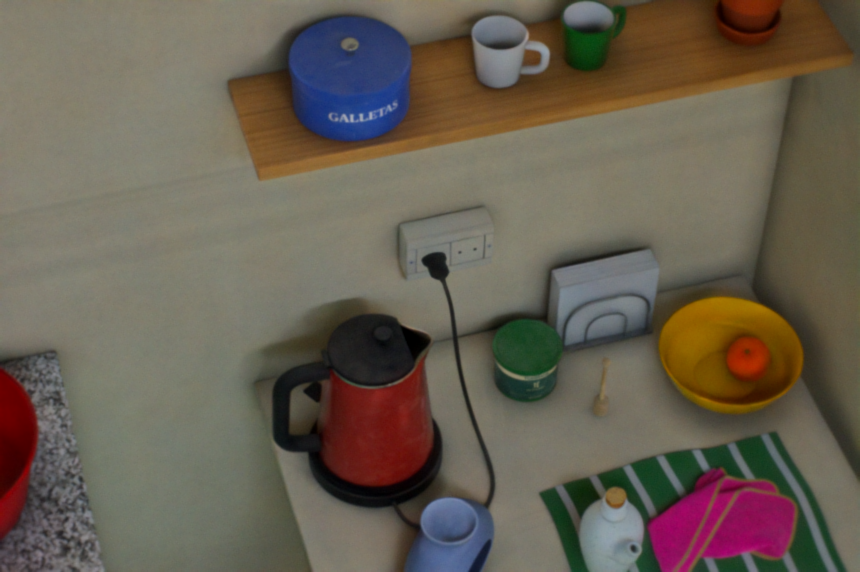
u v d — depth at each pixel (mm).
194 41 2159
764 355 2581
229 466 2734
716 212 2648
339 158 2131
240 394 2627
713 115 2504
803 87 2470
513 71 2187
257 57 2203
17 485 2164
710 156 2560
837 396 2568
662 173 2556
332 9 2185
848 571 2402
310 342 2592
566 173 2500
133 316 2452
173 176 2298
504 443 2541
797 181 2552
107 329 2455
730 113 2510
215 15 2141
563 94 2198
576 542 2427
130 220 2329
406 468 2444
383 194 2428
